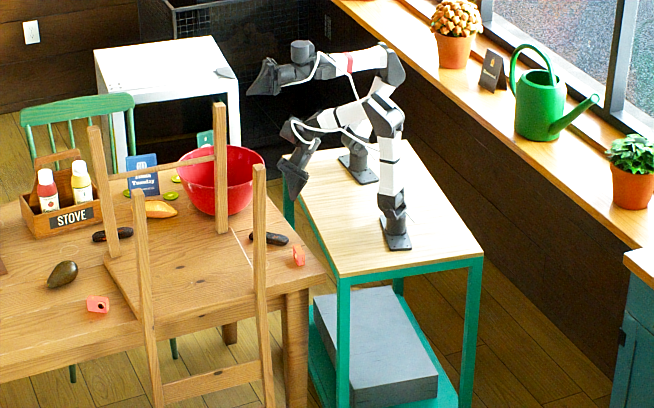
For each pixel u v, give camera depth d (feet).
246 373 11.466
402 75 12.584
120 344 11.267
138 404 13.682
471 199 16.337
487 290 15.647
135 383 14.004
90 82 20.429
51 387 13.938
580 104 12.720
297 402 12.533
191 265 11.583
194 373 14.164
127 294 11.166
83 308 11.128
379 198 11.773
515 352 14.522
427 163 17.378
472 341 12.291
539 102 13.130
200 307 11.008
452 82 14.741
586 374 14.164
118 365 14.291
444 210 12.404
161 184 13.118
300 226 16.998
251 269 11.525
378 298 14.080
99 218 12.388
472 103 14.237
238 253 11.767
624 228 11.830
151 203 12.463
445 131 16.637
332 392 13.120
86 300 11.033
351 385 12.733
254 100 20.482
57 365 11.077
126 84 14.516
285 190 13.540
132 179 12.791
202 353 14.493
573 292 14.397
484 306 15.340
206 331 14.872
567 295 14.541
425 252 11.720
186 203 12.770
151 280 11.362
